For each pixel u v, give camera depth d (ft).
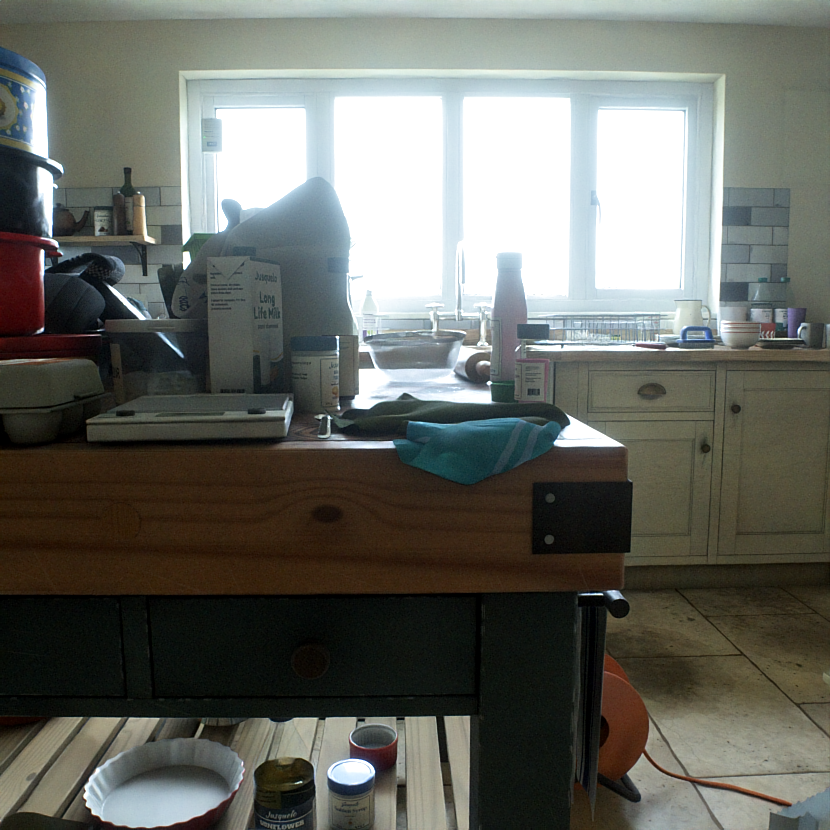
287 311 3.238
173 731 4.776
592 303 10.921
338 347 2.938
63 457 2.056
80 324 3.621
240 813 3.958
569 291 10.897
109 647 2.261
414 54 10.087
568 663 2.269
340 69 10.098
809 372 8.787
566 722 2.292
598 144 10.698
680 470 8.926
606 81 10.541
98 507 2.075
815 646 7.596
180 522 2.084
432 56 10.095
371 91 10.503
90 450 2.063
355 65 10.089
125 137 10.141
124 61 10.017
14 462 2.054
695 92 10.581
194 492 2.075
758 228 10.440
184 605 2.249
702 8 9.630
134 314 4.368
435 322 10.205
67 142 10.132
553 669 2.270
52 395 2.117
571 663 2.269
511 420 2.173
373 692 2.295
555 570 2.123
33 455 2.054
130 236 9.735
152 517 2.081
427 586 2.121
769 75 10.207
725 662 7.284
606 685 5.044
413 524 2.098
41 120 2.811
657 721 6.210
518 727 2.291
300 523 2.091
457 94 10.524
